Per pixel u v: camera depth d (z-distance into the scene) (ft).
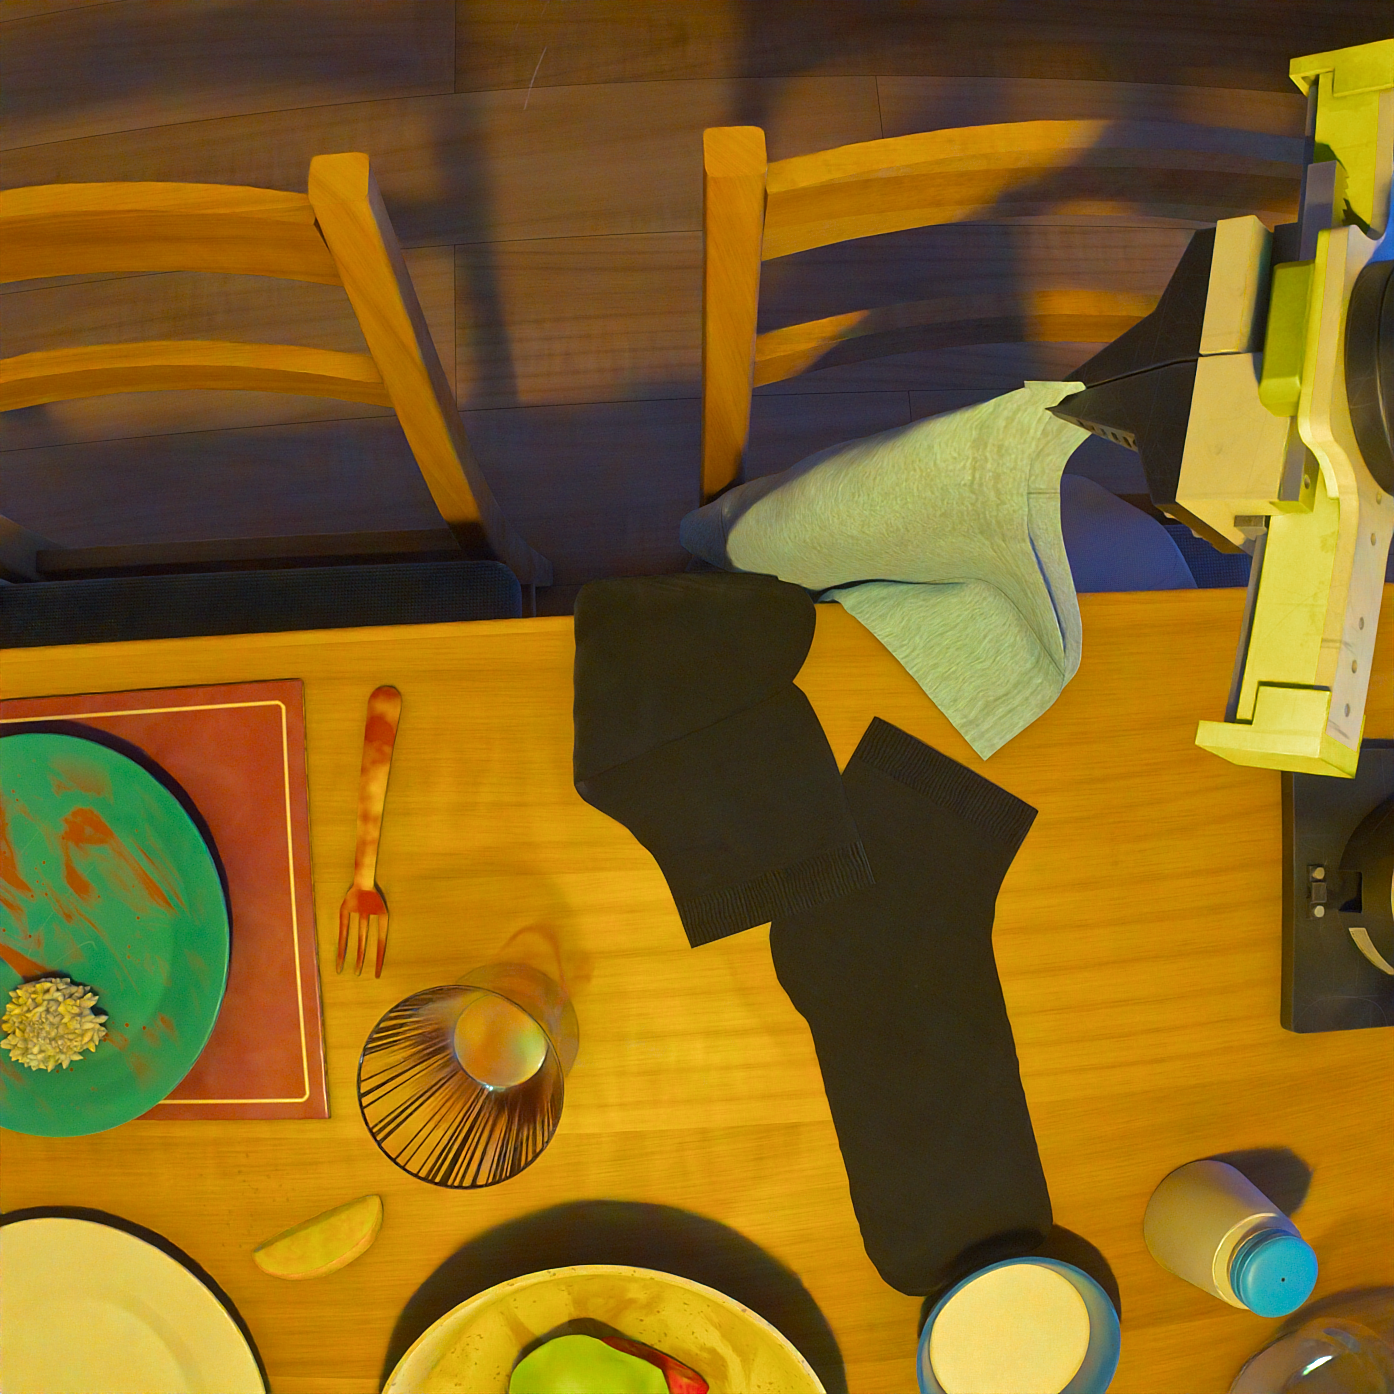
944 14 4.945
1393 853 1.965
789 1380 1.976
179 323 4.818
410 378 2.349
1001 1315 2.057
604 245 4.844
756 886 2.179
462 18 4.938
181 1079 2.073
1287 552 0.985
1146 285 4.838
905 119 4.898
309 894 2.172
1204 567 3.217
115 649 2.224
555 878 2.190
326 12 4.944
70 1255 2.078
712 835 2.189
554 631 2.228
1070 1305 2.058
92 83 4.920
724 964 2.178
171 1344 2.083
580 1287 2.035
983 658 2.213
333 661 2.223
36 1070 2.113
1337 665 0.932
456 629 2.228
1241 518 1.021
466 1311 1.880
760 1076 2.161
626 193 4.864
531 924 2.183
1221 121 4.909
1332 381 0.911
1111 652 2.226
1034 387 1.213
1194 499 1.021
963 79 4.916
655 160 4.877
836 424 4.781
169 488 4.758
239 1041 2.148
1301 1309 2.118
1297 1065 2.160
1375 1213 2.133
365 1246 2.092
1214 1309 2.119
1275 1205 2.137
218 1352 2.062
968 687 2.213
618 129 4.890
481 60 4.919
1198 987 2.173
